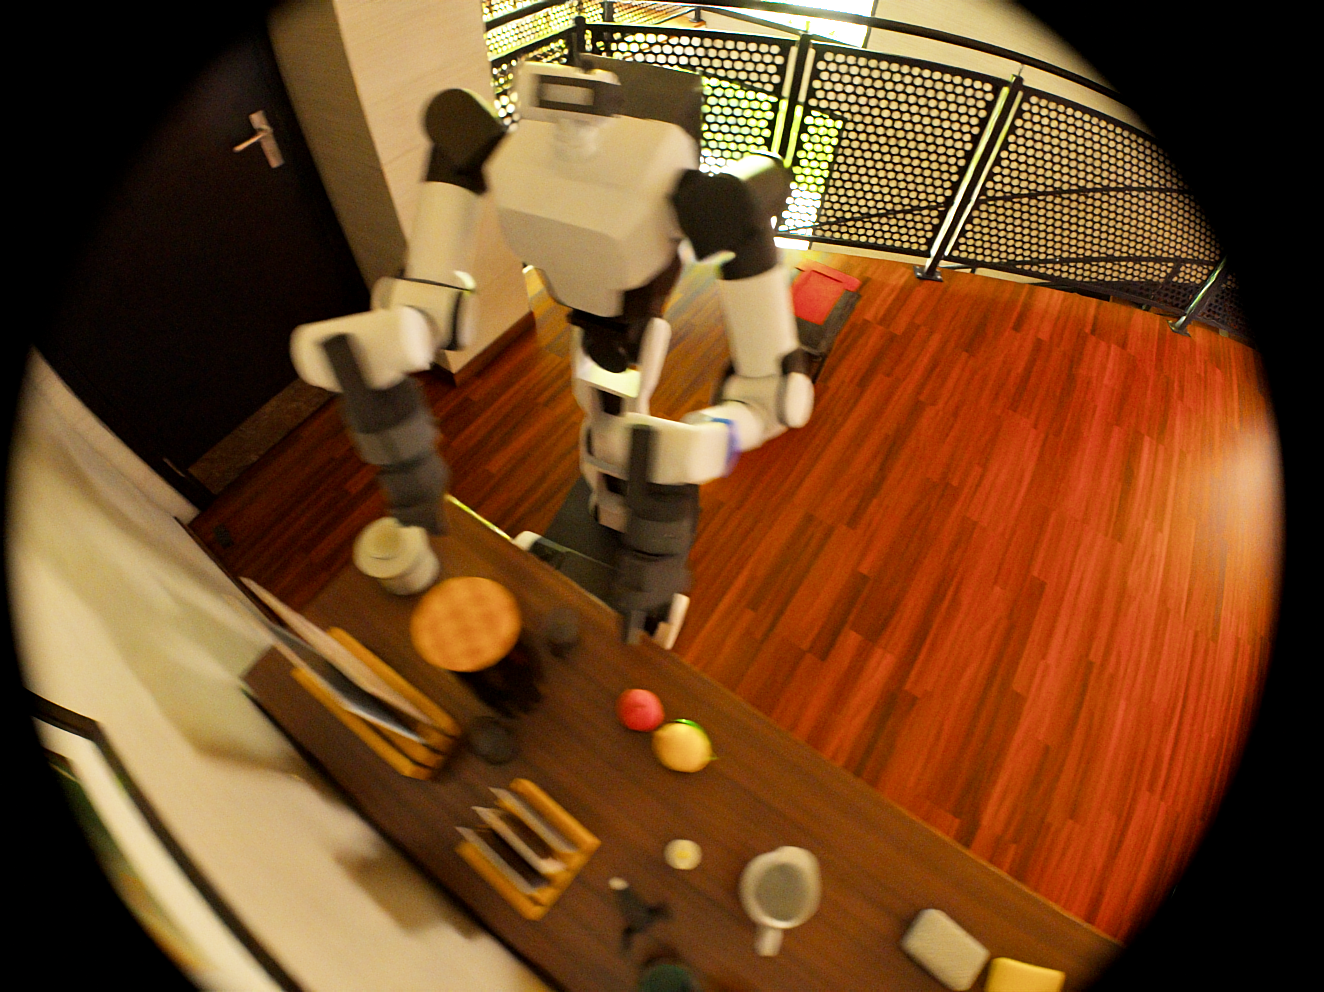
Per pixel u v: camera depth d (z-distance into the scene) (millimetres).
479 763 794
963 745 1667
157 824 318
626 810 769
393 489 634
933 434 2270
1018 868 1488
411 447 611
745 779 793
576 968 671
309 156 1646
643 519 664
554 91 606
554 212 718
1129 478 2197
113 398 1511
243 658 1032
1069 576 1962
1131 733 1676
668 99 722
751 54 2034
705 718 834
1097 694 1744
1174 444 2307
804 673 1774
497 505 2052
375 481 2091
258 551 1934
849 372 2427
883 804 777
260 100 1408
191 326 1623
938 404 2353
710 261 2782
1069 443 2277
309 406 2195
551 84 600
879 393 2372
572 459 2161
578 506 1861
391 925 517
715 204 669
